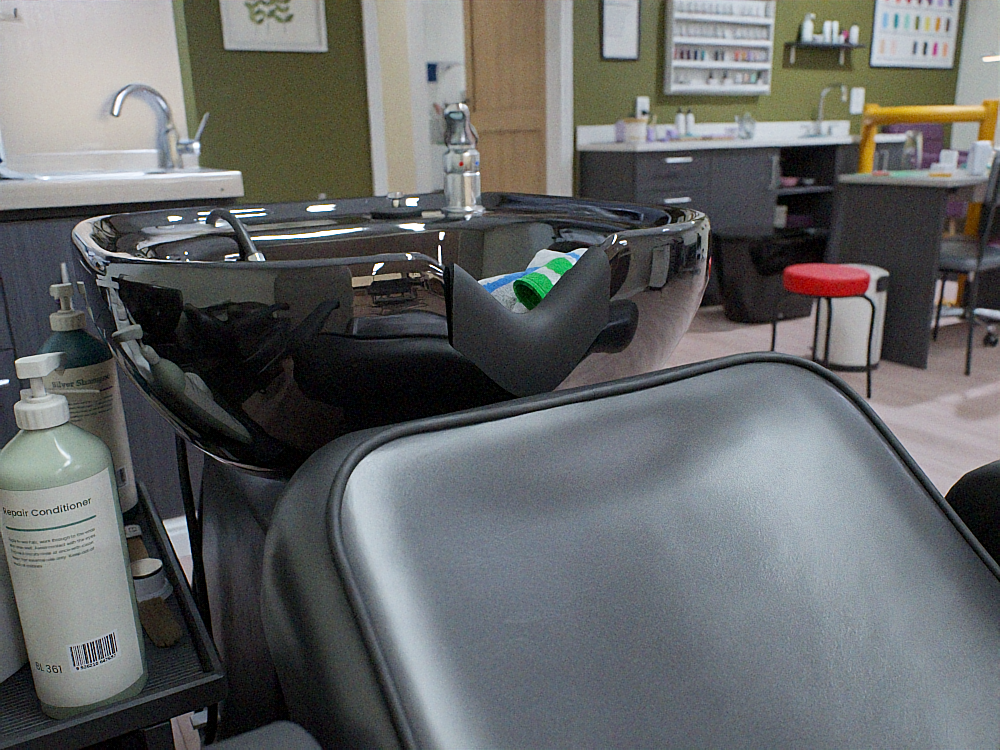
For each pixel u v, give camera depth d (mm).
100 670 665
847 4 5263
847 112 5492
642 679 485
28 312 1726
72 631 647
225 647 977
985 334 3922
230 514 902
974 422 2779
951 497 660
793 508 596
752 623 537
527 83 4696
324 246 1007
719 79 4870
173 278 579
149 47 2124
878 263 3475
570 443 574
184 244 907
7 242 1678
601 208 1012
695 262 763
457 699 420
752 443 626
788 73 5145
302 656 441
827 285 2837
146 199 1770
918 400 3013
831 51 5288
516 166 4941
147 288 590
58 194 1685
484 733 415
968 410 2896
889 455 630
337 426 635
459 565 479
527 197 1141
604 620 503
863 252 3529
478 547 496
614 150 4229
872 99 5585
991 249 3437
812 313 4448
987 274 4112
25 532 620
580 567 523
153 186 1771
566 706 449
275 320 580
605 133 4539
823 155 4896
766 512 592
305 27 3632
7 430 1758
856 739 500
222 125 3564
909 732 507
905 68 5680
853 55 5396
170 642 764
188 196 1811
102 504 646
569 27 4281
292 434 635
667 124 4765
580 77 4402
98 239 831
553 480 557
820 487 608
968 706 520
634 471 587
